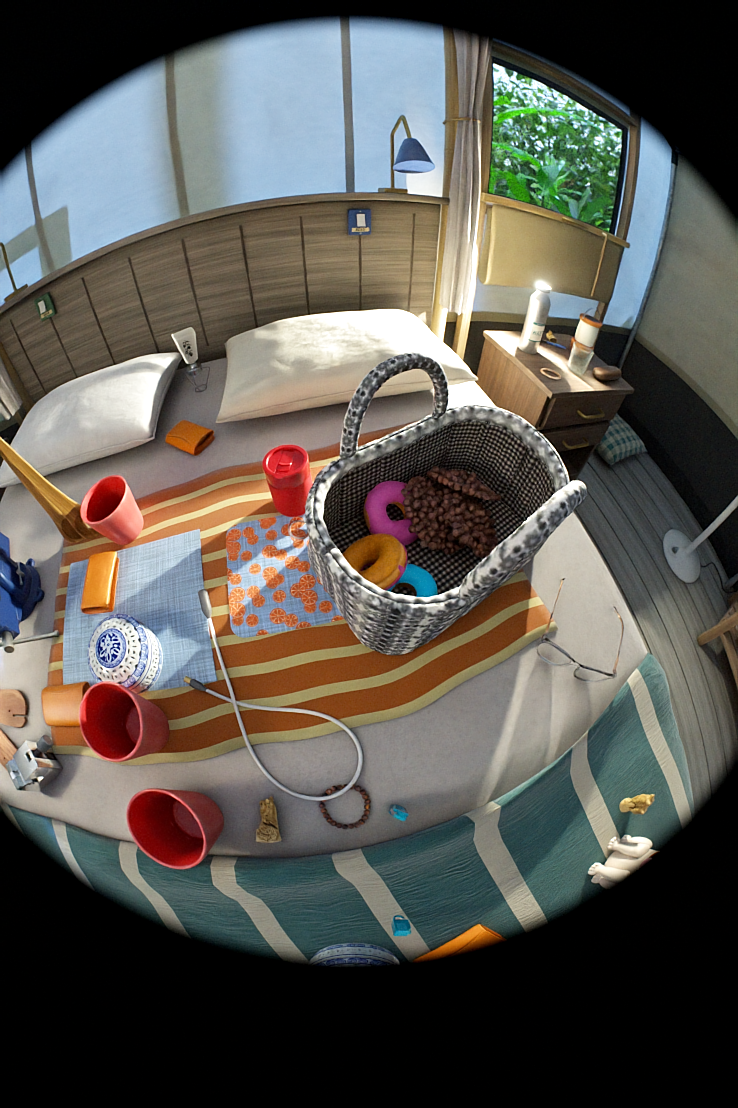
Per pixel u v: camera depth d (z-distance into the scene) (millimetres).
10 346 633
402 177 711
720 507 949
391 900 181
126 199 553
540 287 787
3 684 312
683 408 1107
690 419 1075
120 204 558
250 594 474
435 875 203
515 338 1031
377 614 324
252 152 575
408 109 514
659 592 939
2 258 453
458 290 855
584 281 977
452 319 1160
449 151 574
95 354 812
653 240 845
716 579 907
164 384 752
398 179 716
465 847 223
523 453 485
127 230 633
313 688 388
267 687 387
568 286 998
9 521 559
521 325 1220
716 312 705
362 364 675
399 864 205
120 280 675
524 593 459
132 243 609
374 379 373
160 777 288
